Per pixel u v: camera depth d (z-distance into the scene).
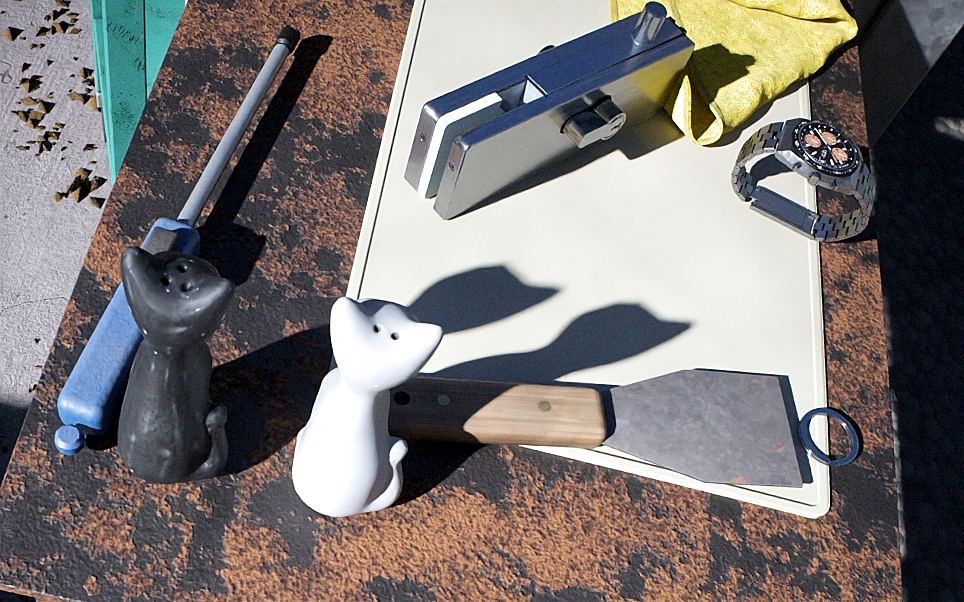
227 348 0.462
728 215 0.548
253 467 0.442
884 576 0.479
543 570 0.447
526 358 0.486
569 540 0.455
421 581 0.435
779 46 0.607
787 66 0.594
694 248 0.533
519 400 0.458
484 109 0.476
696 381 0.488
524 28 0.578
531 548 0.450
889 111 0.900
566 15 0.589
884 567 0.481
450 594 0.436
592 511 0.463
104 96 1.146
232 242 0.485
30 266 1.283
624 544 0.459
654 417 0.476
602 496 0.467
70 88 1.406
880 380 0.525
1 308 1.253
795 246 0.548
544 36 0.578
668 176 0.551
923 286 1.566
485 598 0.438
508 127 0.472
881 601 0.473
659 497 0.472
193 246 0.460
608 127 0.508
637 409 0.476
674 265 0.526
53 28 1.443
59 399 0.419
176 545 0.423
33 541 0.412
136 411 0.397
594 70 0.497
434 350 0.355
